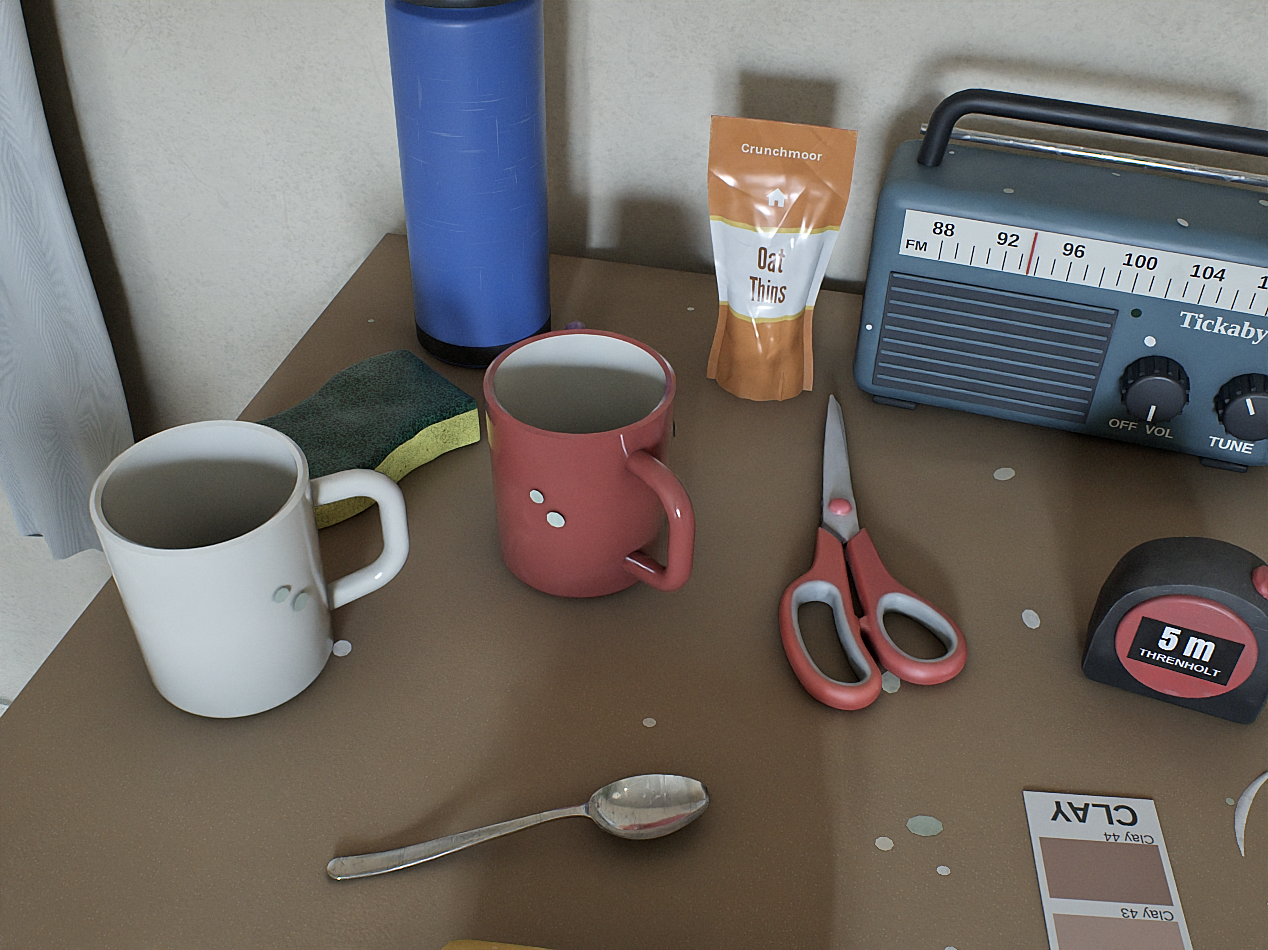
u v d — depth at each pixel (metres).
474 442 0.638
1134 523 0.598
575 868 0.445
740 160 0.607
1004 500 0.610
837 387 0.682
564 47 0.733
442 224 0.634
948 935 0.427
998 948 0.423
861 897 0.438
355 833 0.455
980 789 0.475
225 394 0.965
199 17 0.773
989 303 0.608
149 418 1.001
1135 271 0.577
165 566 0.437
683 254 0.800
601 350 0.553
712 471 0.623
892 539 0.586
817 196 0.609
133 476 0.482
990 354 0.625
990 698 0.511
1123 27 0.654
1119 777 0.480
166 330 0.939
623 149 0.764
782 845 0.454
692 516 0.492
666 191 0.775
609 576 0.542
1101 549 0.583
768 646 0.532
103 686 0.506
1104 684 0.518
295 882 0.438
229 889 0.435
